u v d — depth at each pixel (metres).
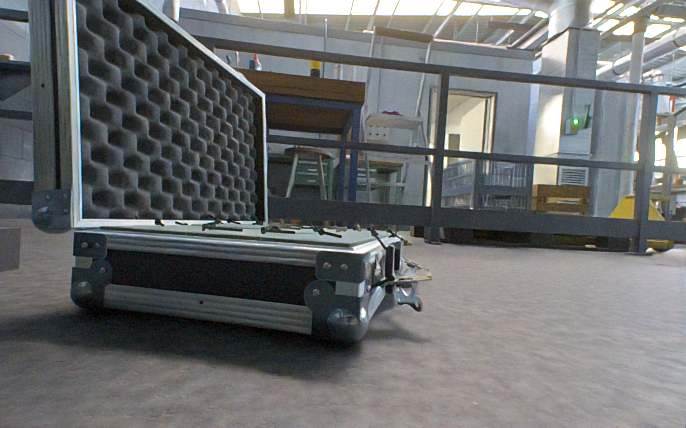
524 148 5.068
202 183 0.618
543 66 4.675
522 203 2.344
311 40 4.646
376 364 0.273
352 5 9.171
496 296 0.572
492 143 4.996
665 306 0.586
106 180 0.433
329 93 1.993
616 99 4.388
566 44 4.301
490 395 0.236
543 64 4.678
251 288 0.325
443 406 0.218
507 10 10.122
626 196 2.790
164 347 0.286
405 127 2.626
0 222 1.843
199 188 0.603
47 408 0.197
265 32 4.568
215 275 0.334
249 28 4.541
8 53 2.217
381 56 4.730
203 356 0.271
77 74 0.384
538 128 4.683
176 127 0.555
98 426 0.182
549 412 0.220
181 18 4.434
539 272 0.937
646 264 1.437
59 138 0.381
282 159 4.387
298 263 0.312
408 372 0.262
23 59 2.329
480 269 0.921
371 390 0.231
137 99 0.492
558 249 2.196
